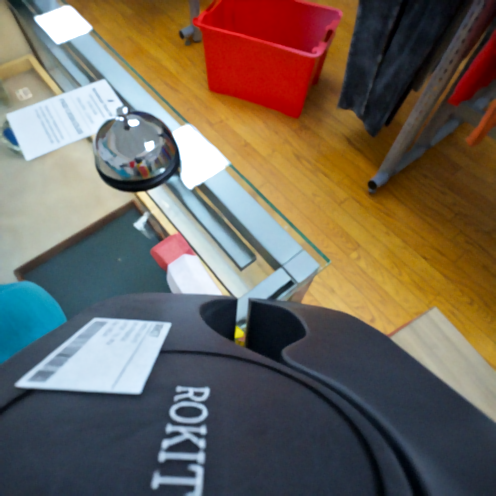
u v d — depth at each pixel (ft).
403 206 4.721
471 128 5.463
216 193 1.083
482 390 1.059
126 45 6.471
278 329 0.294
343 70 6.152
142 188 1.024
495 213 4.674
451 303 4.049
